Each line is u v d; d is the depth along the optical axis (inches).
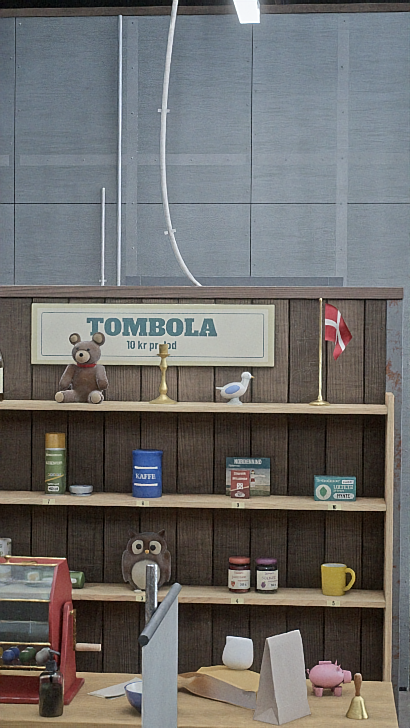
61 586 162.82
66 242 291.98
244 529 181.17
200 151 288.88
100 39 290.35
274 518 180.77
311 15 286.10
